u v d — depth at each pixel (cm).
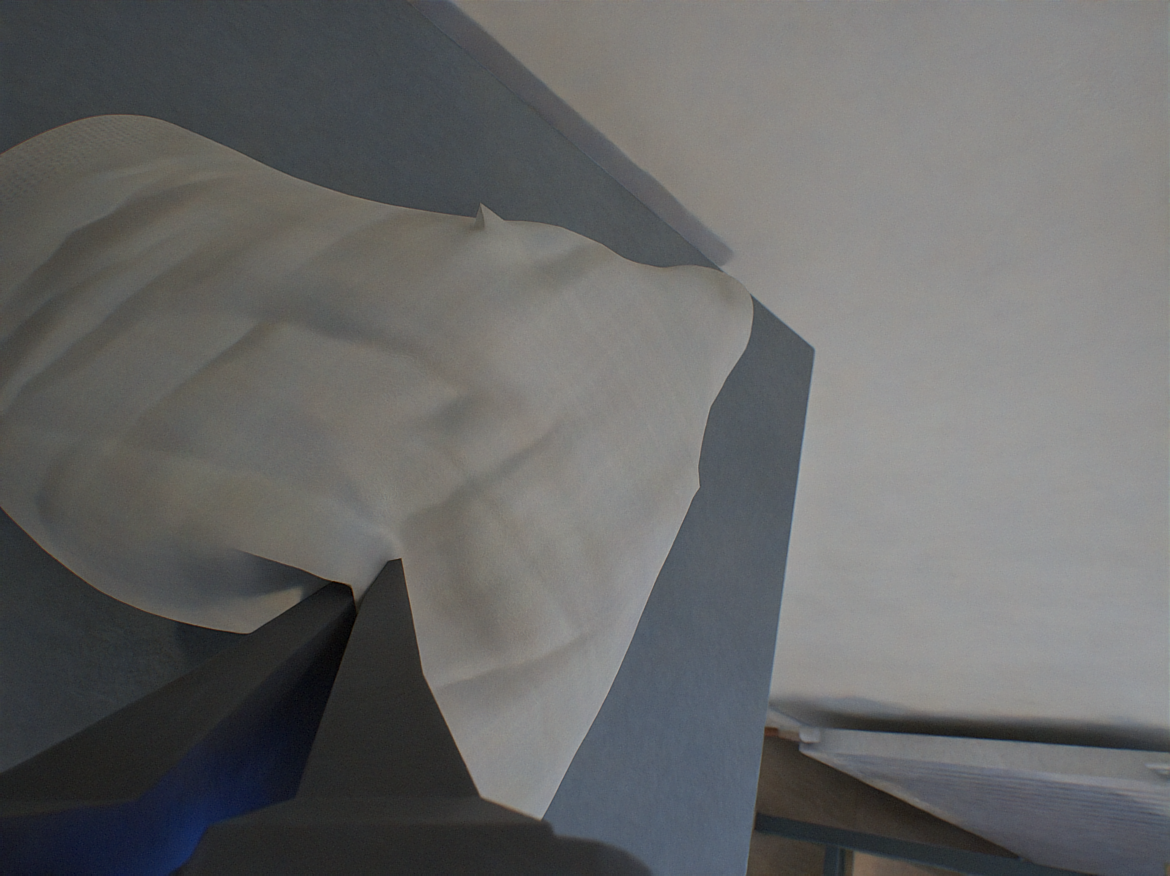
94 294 13.3
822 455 65.8
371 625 9.9
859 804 171.7
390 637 9.6
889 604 90.2
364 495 11.7
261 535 10.8
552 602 12.9
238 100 26.1
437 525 12.2
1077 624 81.5
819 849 160.3
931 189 40.5
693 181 44.1
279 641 9.5
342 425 11.8
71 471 11.6
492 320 12.6
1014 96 35.2
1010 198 39.8
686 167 43.4
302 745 9.6
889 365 53.5
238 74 26.3
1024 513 65.5
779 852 153.2
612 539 13.3
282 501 11.2
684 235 47.9
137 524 11.1
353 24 29.9
